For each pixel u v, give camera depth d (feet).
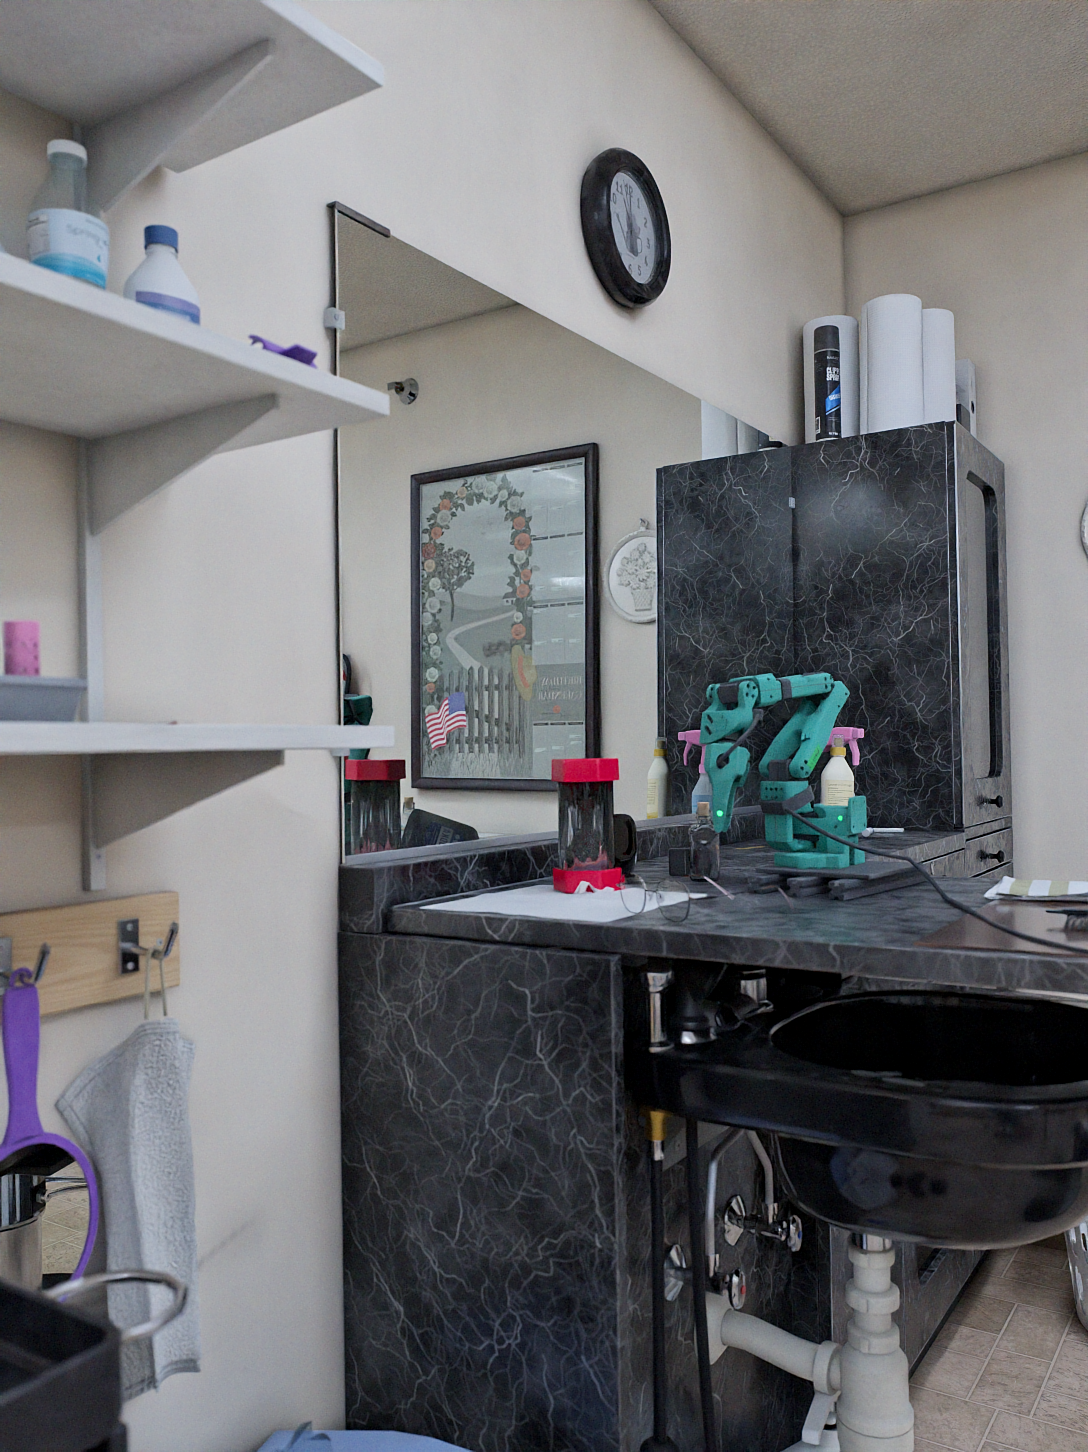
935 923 3.673
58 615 3.385
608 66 6.161
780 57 7.110
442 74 4.961
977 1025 4.626
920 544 7.540
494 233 5.257
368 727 3.148
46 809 3.340
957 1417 6.362
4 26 2.957
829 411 7.895
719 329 7.264
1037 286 8.504
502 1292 3.903
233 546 3.941
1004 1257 8.322
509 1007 3.886
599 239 5.861
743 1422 4.871
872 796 7.714
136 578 3.613
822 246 8.862
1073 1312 7.504
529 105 5.519
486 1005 3.938
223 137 3.508
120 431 3.349
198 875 3.789
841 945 3.341
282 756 3.016
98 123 3.415
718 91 7.327
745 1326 4.504
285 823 4.114
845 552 7.811
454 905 4.292
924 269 8.947
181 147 3.561
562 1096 3.772
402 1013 4.139
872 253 9.166
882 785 7.678
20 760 3.276
